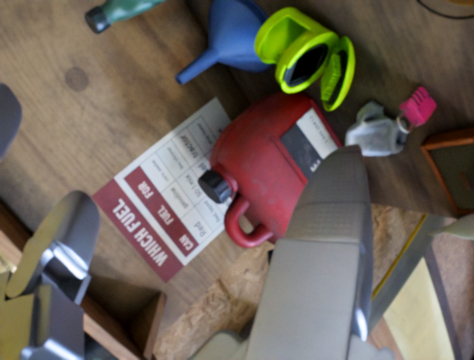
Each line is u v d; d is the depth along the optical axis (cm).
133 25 54.3
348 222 6.0
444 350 168.1
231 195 56.8
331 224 6.2
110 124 54.6
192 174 62.8
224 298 73.0
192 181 62.9
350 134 47.5
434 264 145.4
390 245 100.3
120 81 54.5
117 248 57.5
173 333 67.9
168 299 63.2
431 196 48.2
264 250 76.7
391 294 106.1
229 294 73.5
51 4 47.3
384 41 37.2
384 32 36.3
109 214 56.2
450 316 163.7
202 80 61.6
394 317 134.5
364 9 36.1
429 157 41.0
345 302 5.0
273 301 5.4
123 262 58.2
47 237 12.9
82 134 52.6
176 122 60.2
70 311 11.7
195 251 64.8
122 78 54.6
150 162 58.7
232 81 64.6
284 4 43.9
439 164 41.1
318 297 5.2
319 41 38.1
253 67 53.8
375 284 99.0
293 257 5.8
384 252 99.2
